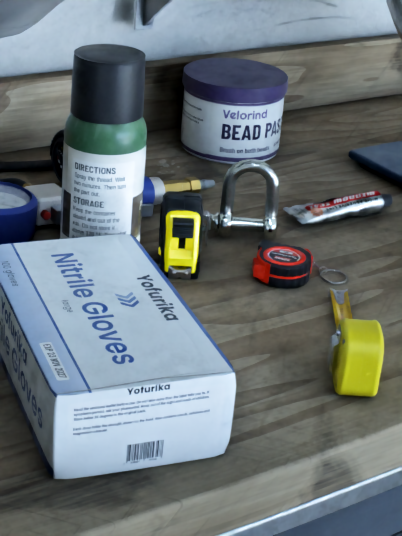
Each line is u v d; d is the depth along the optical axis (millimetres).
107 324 761
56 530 654
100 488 695
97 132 886
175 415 708
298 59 1390
